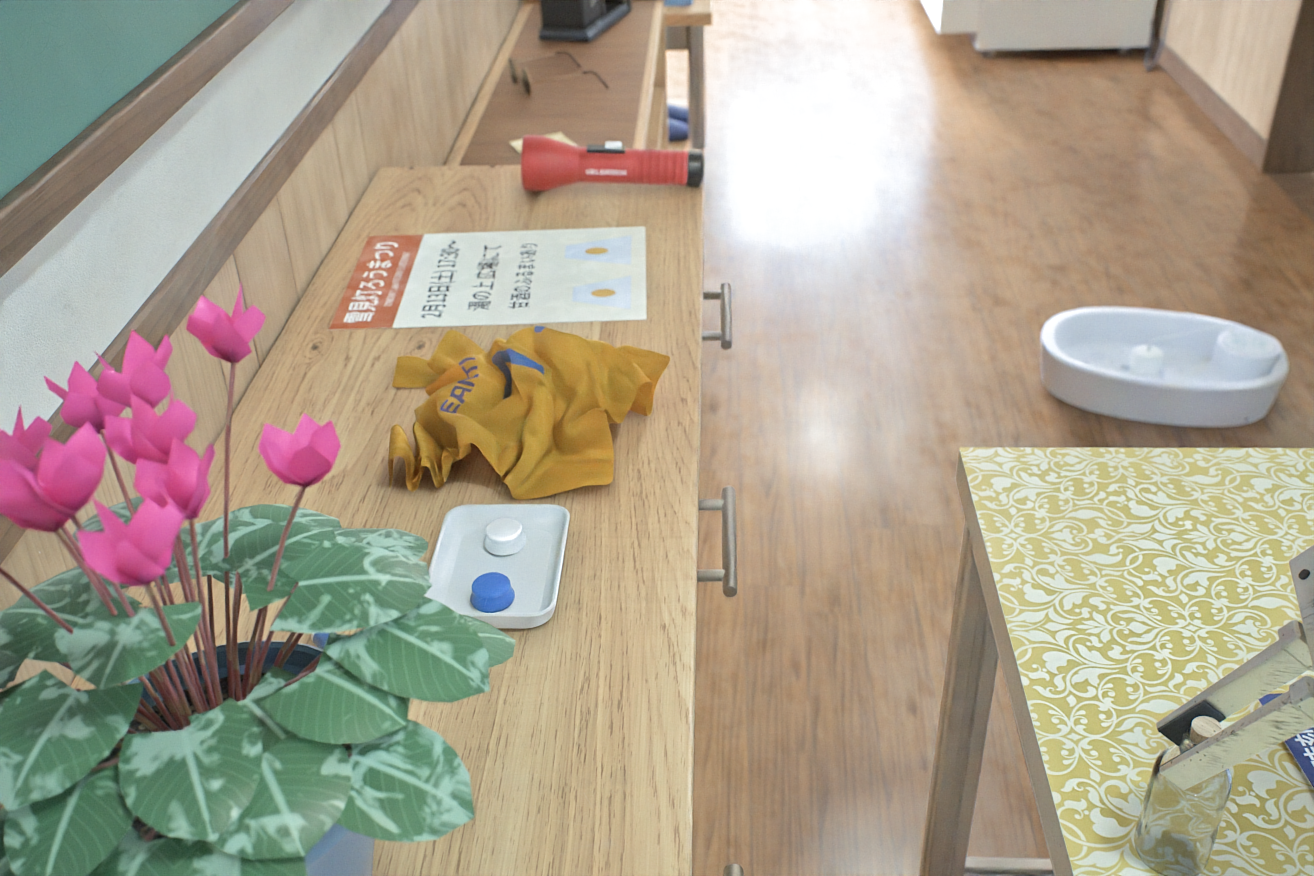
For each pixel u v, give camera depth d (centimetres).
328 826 48.2
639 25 246.4
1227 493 99.0
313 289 125.0
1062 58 427.9
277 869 47.4
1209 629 86.2
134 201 89.0
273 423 104.4
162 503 47.3
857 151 362.2
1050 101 392.2
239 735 49.7
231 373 54.5
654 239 132.3
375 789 50.3
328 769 49.6
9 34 71.2
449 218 138.6
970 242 308.8
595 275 125.5
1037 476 101.7
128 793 47.6
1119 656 84.3
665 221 136.1
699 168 141.2
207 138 101.7
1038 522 96.7
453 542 89.2
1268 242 303.5
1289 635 63.0
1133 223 315.0
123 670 48.0
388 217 139.4
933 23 467.8
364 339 116.0
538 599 84.1
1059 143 362.1
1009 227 315.3
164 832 46.7
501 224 136.8
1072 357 256.1
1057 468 102.5
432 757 52.3
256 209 110.5
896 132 373.8
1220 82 369.0
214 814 47.2
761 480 227.9
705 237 316.1
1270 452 103.5
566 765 72.5
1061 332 255.5
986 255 302.4
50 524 46.5
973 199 330.9
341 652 52.7
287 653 57.7
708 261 304.5
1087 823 72.9
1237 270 291.6
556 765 72.5
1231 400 233.0
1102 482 100.7
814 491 224.6
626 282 124.0
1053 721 79.6
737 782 169.7
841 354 265.0
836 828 162.8
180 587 87.0
